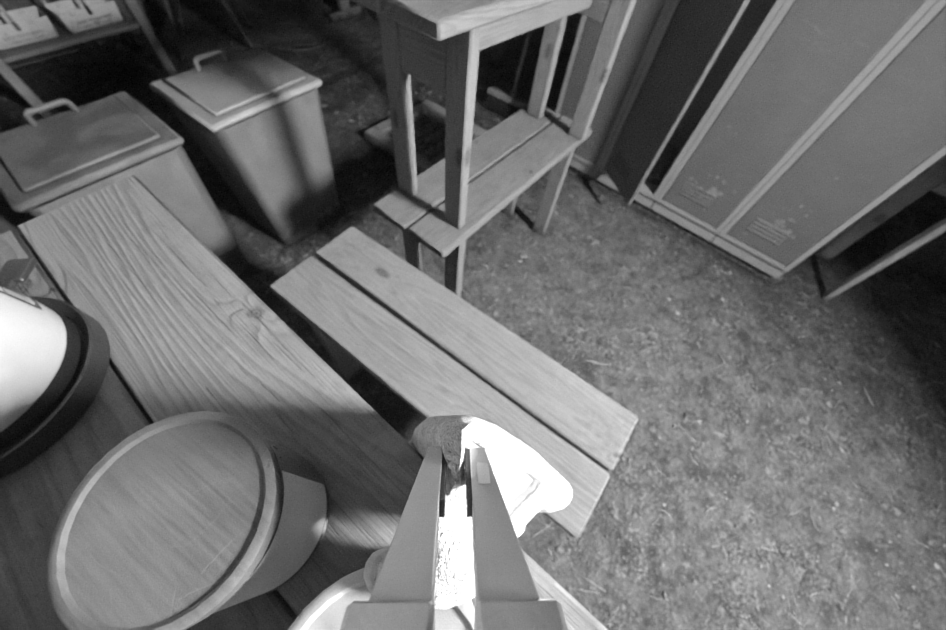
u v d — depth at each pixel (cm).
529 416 63.1
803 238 123.8
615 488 98.5
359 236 82.5
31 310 27.7
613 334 125.5
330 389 32.3
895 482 104.3
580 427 62.4
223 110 90.9
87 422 29.2
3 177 73.9
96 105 88.4
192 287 37.0
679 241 153.4
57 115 85.2
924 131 89.8
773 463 105.0
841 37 89.1
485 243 144.2
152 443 18.8
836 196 110.4
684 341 126.0
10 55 150.6
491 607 8.4
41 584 23.4
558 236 149.4
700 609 84.8
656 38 114.9
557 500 25.2
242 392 31.5
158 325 34.4
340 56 222.7
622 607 84.2
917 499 102.1
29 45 156.3
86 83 188.5
